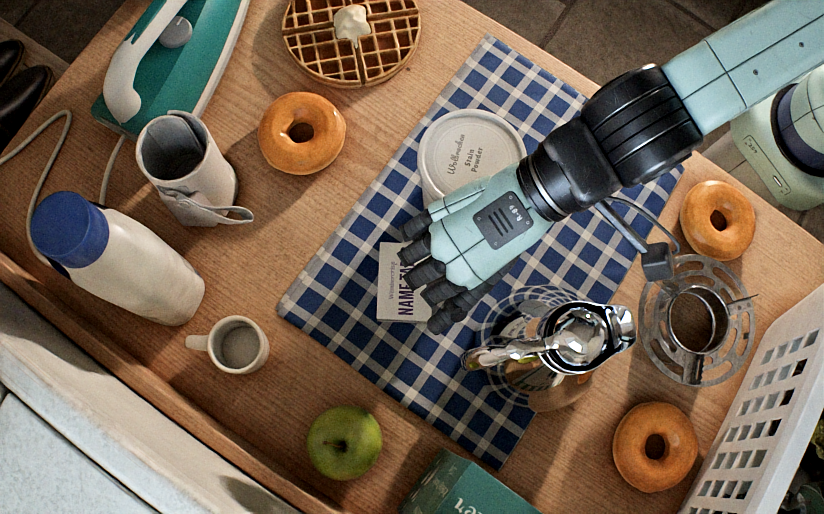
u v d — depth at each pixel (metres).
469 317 0.756
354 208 0.775
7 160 0.764
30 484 0.365
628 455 0.701
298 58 0.803
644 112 0.460
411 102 0.811
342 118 0.775
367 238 0.768
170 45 0.723
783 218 0.811
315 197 0.778
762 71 0.449
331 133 0.759
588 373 0.612
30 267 0.739
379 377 0.735
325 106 0.766
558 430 0.737
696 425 0.747
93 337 0.660
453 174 0.655
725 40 0.453
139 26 0.657
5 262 0.678
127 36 0.654
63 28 1.783
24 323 0.579
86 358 0.640
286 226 0.769
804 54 0.444
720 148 1.166
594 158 0.495
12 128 1.211
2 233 0.746
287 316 0.743
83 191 0.763
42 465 0.368
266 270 0.757
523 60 0.830
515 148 0.663
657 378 0.756
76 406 0.379
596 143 0.495
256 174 0.780
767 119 0.965
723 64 0.454
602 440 0.738
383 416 0.730
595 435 0.738
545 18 1.873
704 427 0.747
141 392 0.651
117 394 0.591
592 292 0.771
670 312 0.711
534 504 0.718
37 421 0.374
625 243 0.787
